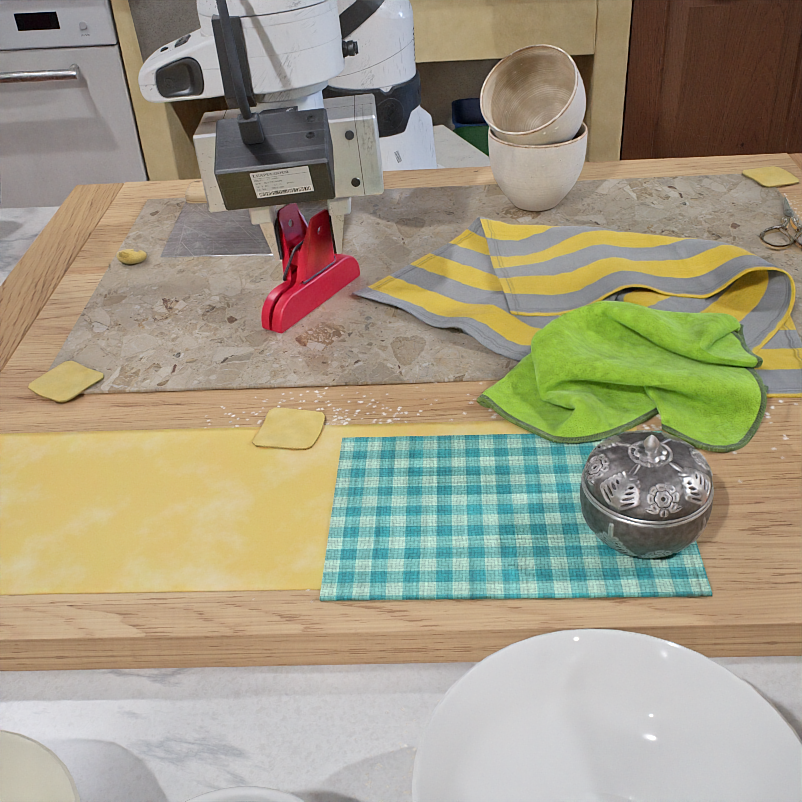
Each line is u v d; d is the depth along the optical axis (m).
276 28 0.578
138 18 1.965
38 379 0.659
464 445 0.578
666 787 0.403
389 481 0.554
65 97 2.080
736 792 0.388
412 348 0.670
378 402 0.624
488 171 0.933
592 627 0.462
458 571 0.492
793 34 1.969
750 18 1.949
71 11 1.973
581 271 0.724
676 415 0.583
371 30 1.034
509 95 0.831
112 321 0.724
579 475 0.549
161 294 0.756
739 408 0.581
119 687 0.477
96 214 0.899
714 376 0.585
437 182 0.917
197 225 0.843
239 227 0.836
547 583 0.482
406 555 0.504
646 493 0.465
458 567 0.495
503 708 0.413
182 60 0.596
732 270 0.684
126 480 0.571
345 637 0.469
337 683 0.472
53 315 0.743
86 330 0.715
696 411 0.591
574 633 0.412
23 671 0.489
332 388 0.640
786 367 0.624
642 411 0.596
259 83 0.596
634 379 0.587
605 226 0.812
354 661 0.479
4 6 1.971
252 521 0.535
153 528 0.535
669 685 0.409
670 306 0.673
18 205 2.229
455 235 0.814
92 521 0.542
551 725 0.420
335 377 0.646
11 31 1.999
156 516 0.543
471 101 2.619
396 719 0.453
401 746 0.441
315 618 0.475
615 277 0.697
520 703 0.417
